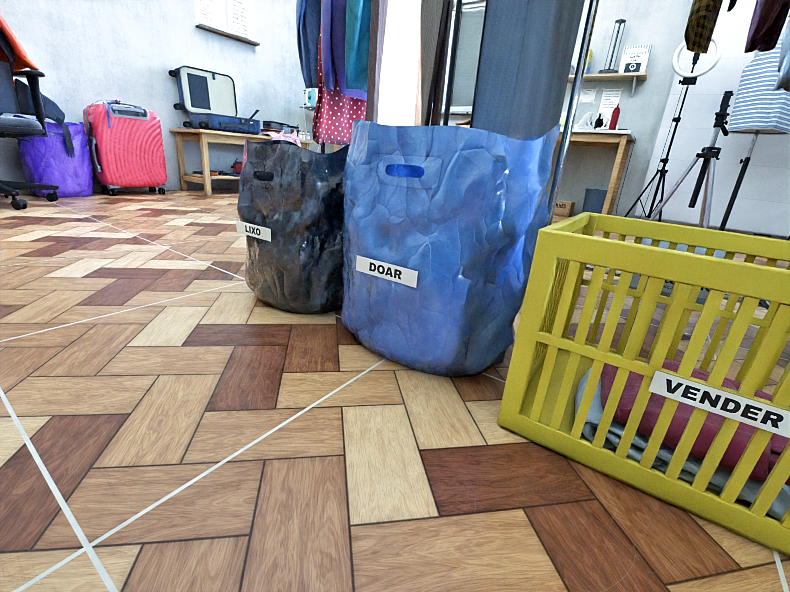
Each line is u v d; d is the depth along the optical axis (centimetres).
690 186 298.7
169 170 308.9
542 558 37.4
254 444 49.3
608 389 59.6
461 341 62.7
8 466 42.3
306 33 178.0
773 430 36.5
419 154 57.7
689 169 213.5
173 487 41.9
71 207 204.0
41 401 53.4
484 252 57.0
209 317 84.9
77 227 159.3
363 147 64.5
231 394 58.9
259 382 62.6
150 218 189.8
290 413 55.8
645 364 42.4
